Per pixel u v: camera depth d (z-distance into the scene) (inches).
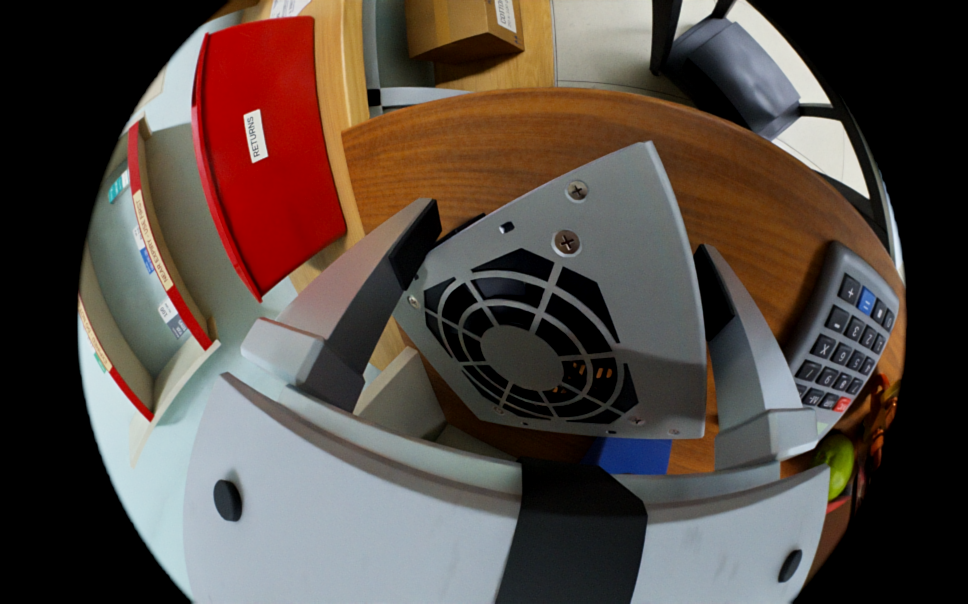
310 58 4.33
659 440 6.27
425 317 4.25
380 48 17.38
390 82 21.85
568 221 2.07
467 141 4.34
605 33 15.95
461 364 4.63
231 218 5.06
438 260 3.21
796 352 2.47
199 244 11.63
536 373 3.66
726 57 6.65
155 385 7.55
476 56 19.91
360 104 6.15
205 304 13.63
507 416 5.09
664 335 2.21
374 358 19.47
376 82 6.92
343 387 2.06
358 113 6.30
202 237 11.73
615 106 2.74
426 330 4.51
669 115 2.38
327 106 6.06
